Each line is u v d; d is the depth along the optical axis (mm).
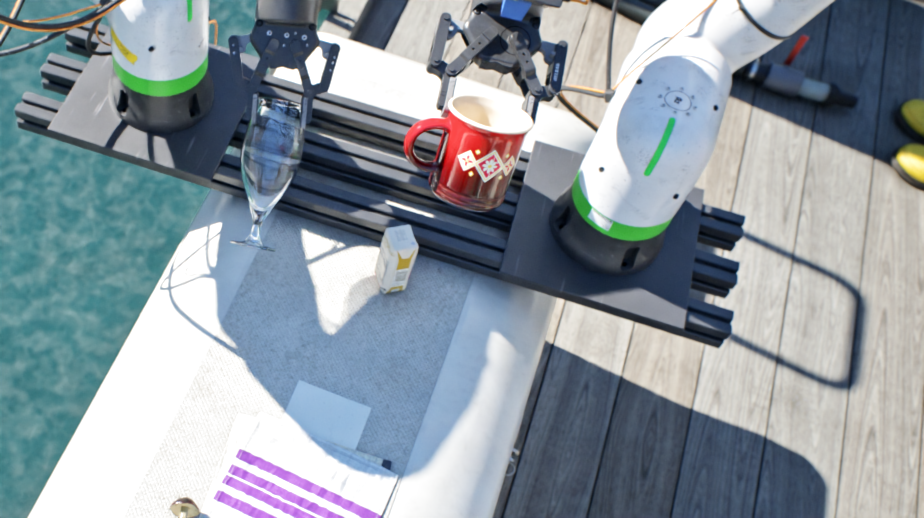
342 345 1382
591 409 2059
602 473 1988
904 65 2629
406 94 1629
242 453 1287
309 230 1479
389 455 1301
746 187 2386
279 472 1276
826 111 2528
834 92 2488
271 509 1250
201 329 1387
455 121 1035
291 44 1239
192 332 1385
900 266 2290
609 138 1273
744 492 1983
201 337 1379
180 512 1225
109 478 1272
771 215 2346
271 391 1340
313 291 1425
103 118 1507
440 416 1337
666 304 1388
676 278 1412
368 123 1538
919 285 2265
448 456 1313
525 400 1439
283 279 1432
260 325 1391
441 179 1067
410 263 1368
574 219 1393
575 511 1944
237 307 1404
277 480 1270
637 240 1360
